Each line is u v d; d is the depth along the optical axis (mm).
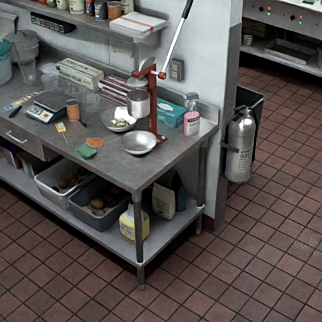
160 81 3050
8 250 3314
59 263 3227
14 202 3699
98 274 3155
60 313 2912
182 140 2768
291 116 4604
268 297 2991
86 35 3276
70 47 3449
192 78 2871
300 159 4084
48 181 3401
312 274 3123
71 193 3219
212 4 2522
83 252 3305
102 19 2767
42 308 2939
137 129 2858
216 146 3020
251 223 3506
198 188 3172
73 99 2920
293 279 3100
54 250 3318
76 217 3196
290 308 2919
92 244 3363
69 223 3190
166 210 3135
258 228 3466
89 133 2831
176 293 3032
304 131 4408
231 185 3835
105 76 3320
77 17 2825
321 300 2956
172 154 2668
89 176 3295
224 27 2549
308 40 5377
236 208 3631
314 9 4369
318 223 3490
